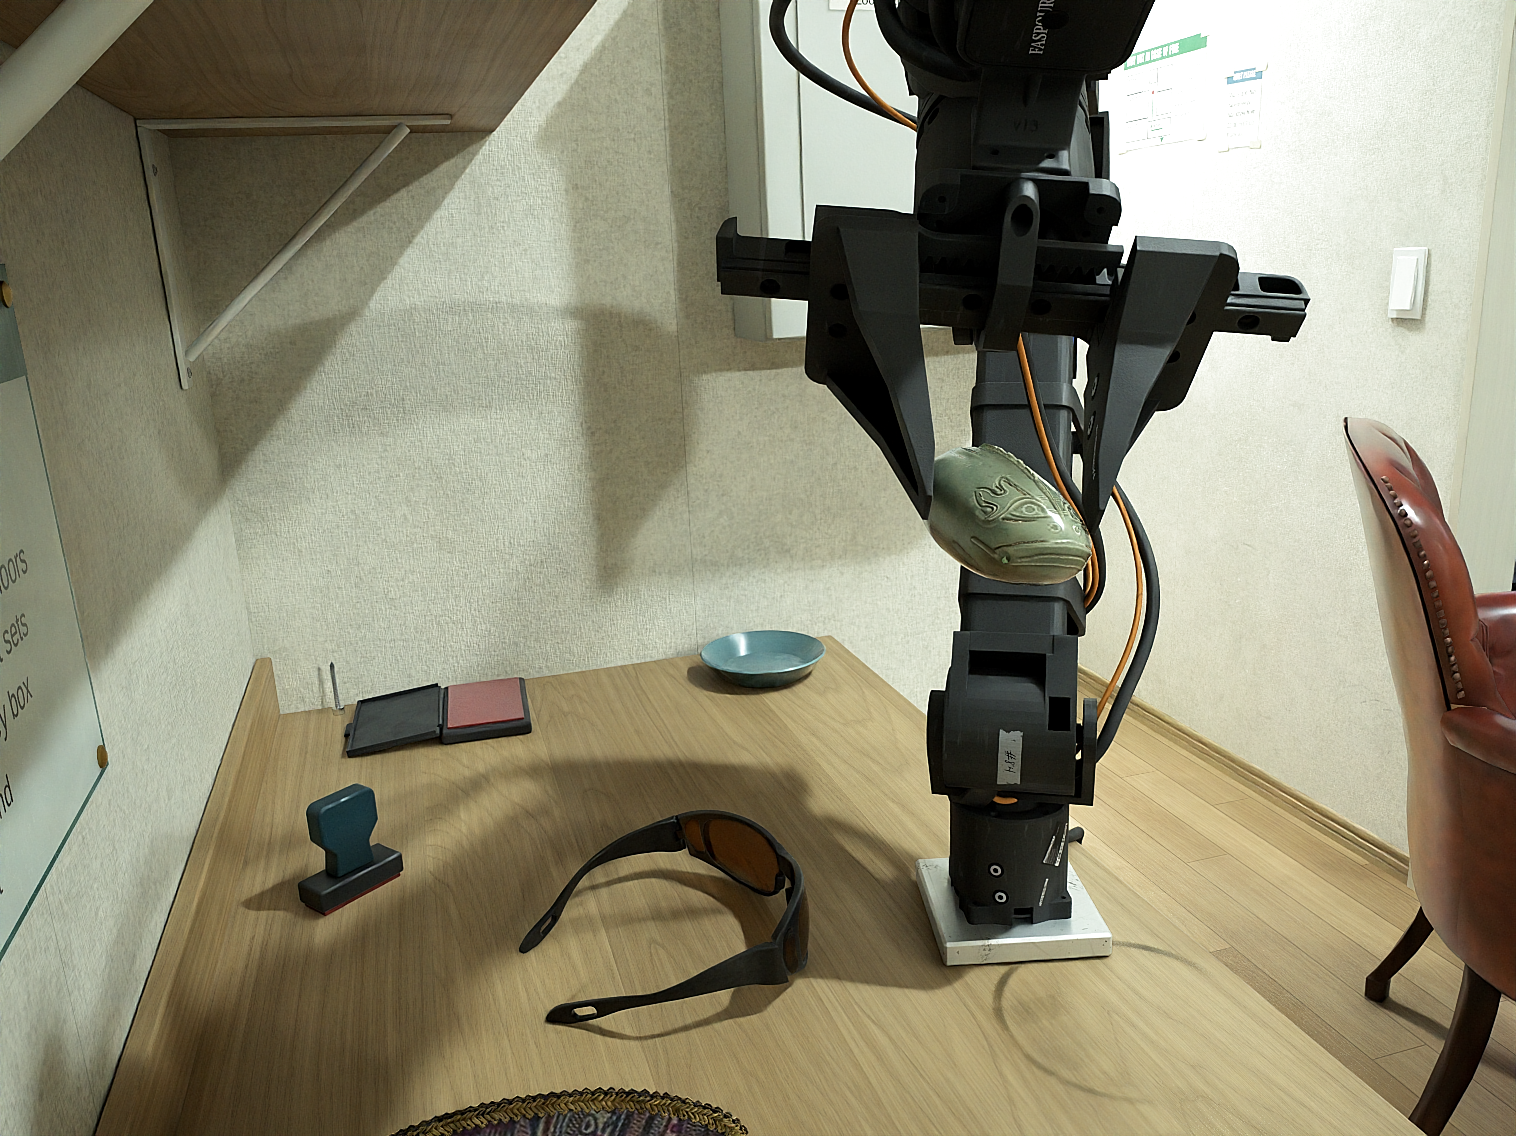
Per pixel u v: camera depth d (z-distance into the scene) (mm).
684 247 971
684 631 1053
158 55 526
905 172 903
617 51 919
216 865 642
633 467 1003
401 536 960
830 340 351
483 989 586
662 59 931
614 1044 541
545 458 979
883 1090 503
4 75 167
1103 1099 492
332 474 933
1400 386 2074
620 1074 521
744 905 650
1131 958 586
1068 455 610
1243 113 2366
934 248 339
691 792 788
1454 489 1980
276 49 525
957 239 336
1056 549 284
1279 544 2415
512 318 945
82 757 466
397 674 987
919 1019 548
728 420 1017
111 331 610
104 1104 449
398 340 924
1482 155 1867
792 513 1056
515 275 937
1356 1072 1716
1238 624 2568
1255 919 2105
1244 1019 537
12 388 437
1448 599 1275
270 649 952
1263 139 2322
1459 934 1398
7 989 371
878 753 834
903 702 924
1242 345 2451
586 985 585
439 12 464
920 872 649
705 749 855
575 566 1009
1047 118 336
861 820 739
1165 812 2505
